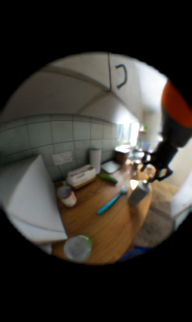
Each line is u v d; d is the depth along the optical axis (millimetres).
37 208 75
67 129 337
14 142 138
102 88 105
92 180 406
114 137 683
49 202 154
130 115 296
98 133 512
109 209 231
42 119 213
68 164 430
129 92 163
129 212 200
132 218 168
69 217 180
